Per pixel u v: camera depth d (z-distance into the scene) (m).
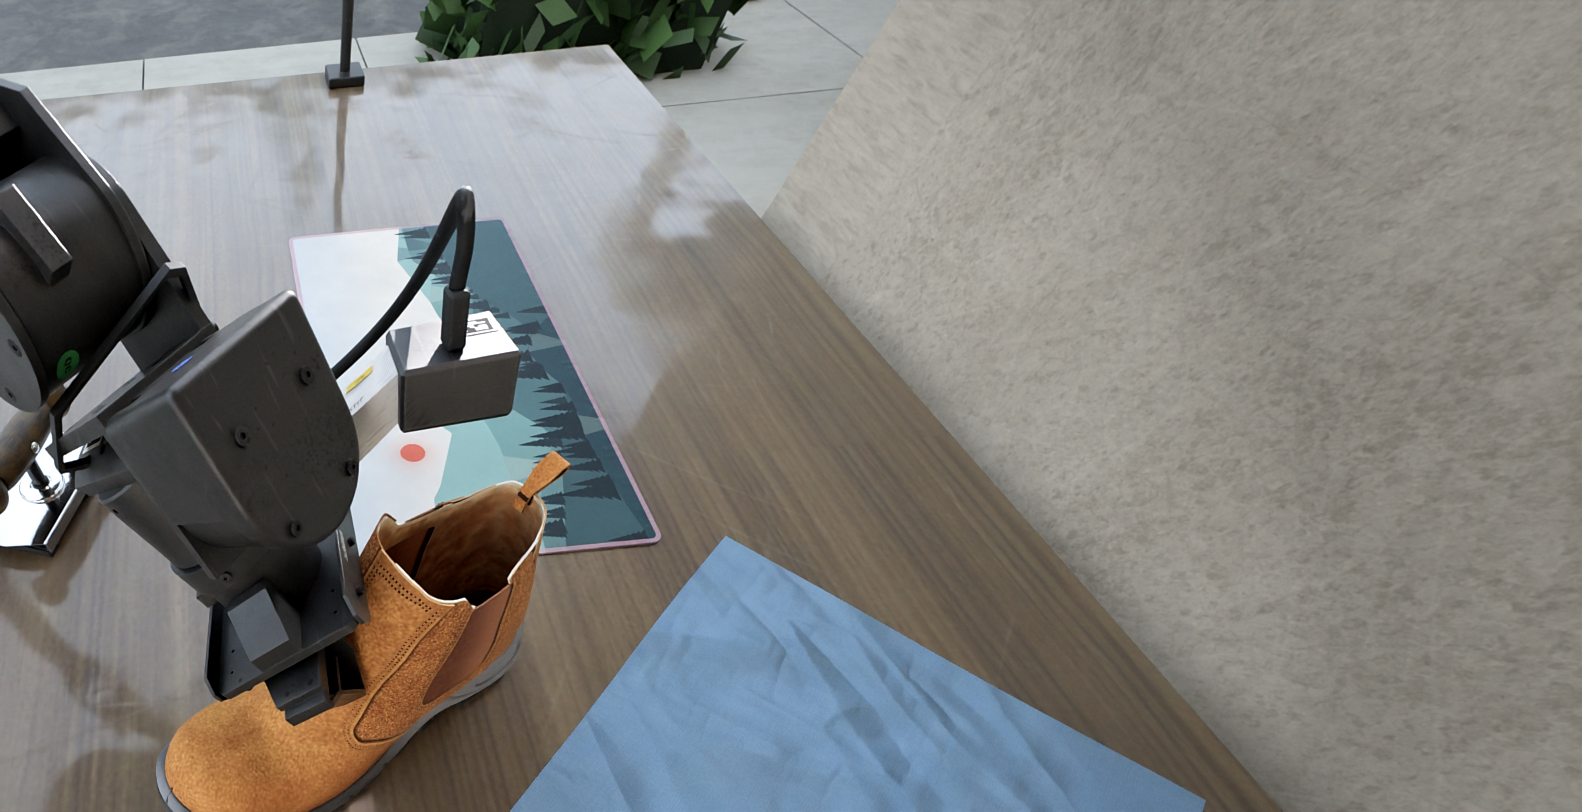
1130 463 0.453
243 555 0.245
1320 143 0.362
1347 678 0.370
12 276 0.174
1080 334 0.473
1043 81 0.480
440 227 0.187
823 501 0.497
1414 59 0.331
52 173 0.182
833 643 0.434
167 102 0.915
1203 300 0.411
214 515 0.184
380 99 0.886
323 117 0.867
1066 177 0.472
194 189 0.787
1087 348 0.470
